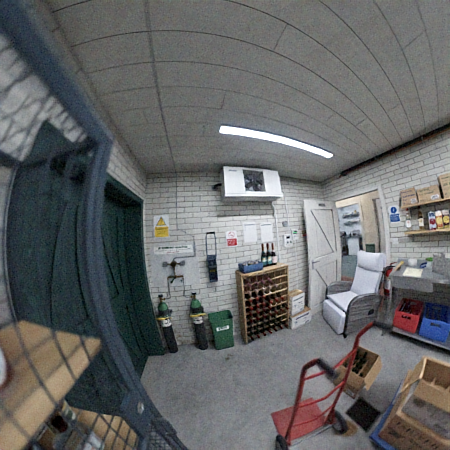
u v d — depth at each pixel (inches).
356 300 43.89
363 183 63.01
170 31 9.67
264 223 78.49
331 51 12.08
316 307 72.24
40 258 11.47
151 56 12.66
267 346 53.39
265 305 58.78
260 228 77.38
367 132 34.66
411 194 32.05
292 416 10.67
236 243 72.44
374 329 37.82
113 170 31.90
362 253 59.81
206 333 61.79
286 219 83.84
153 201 63.36
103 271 8.94
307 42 11.78
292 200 87.35
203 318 62.91
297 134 44.14
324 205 82.85
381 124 27.86
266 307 65.78
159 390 26.44
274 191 69.65
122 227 49.58
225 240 71.43
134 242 51.78
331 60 14.11
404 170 36.36
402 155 35.47
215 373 38.65
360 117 28.63
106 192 34.68
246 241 74.12
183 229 66.32
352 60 12.12
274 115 35.25
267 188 68.64
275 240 79.73
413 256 33.88
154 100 24.79
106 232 37.44
